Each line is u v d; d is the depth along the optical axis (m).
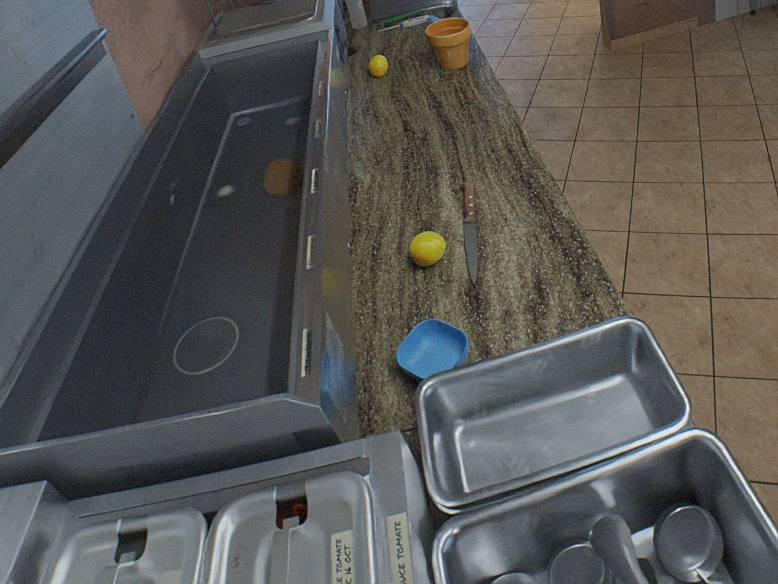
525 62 3.609
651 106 2.908
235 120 1.486
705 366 1.523
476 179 1.241
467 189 1.187
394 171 1.313
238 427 0.496
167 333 0.820
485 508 0.488
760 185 2.203
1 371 0.532
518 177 1.224
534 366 0.692
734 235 1.986
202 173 1.201
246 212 1.105
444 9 2.224
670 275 1.877
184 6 1.476
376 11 2.312
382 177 1.297
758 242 1.928
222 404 0.693
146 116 1.098
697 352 1.573
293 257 0.967
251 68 1.485
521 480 0.532
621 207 2.253
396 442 0.512
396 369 0.810
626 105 2.957
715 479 0.509
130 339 0.735
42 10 0.811
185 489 0.476
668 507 0.529
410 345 0.823
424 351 0.829
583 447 0.636
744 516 0.457
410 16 2.216
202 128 1.274
